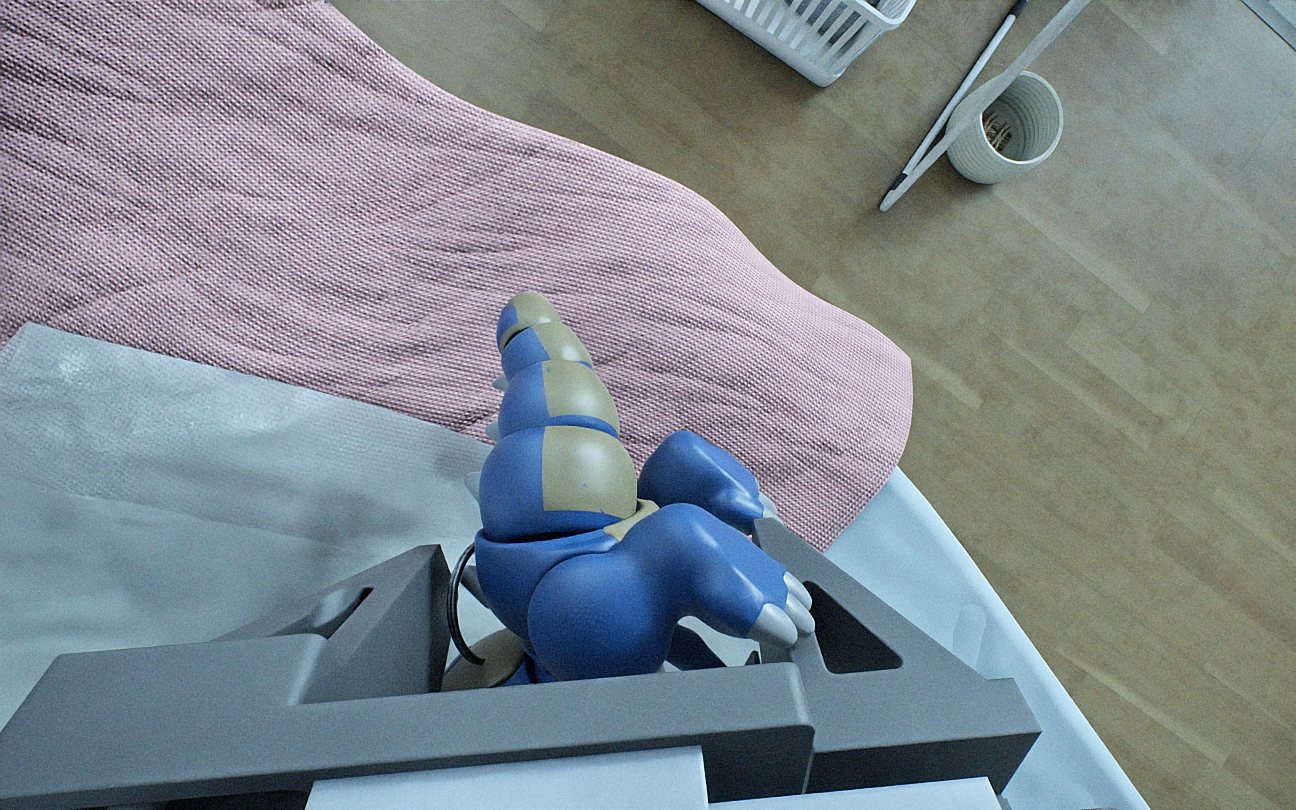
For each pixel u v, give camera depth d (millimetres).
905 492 197
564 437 115
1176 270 1185
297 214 170
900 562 196
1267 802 1250
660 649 98
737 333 184
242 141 168
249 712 69
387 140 172
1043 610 1175
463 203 174
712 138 1068
